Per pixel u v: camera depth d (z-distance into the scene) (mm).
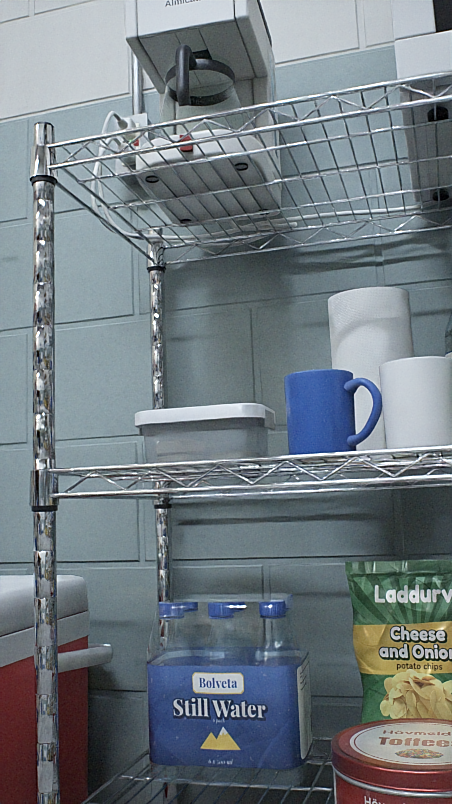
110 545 1247
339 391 840
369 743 798
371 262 1188
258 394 1214
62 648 1041
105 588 1240
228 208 1119
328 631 1133
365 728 853
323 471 1039
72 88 1385
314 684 1128
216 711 908
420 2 817
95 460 1274
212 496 1177
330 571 1144
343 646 1124
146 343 1277
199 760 907
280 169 1162
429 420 779
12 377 1340
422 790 701
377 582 967
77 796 1051
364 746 789
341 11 1257
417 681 912
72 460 1286
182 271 1276
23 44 1430
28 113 1406
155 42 1019
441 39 805
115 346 1293
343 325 1018
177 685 924
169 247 1253
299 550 1161
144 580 1223
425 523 1114
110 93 1361
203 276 1264
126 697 1208
